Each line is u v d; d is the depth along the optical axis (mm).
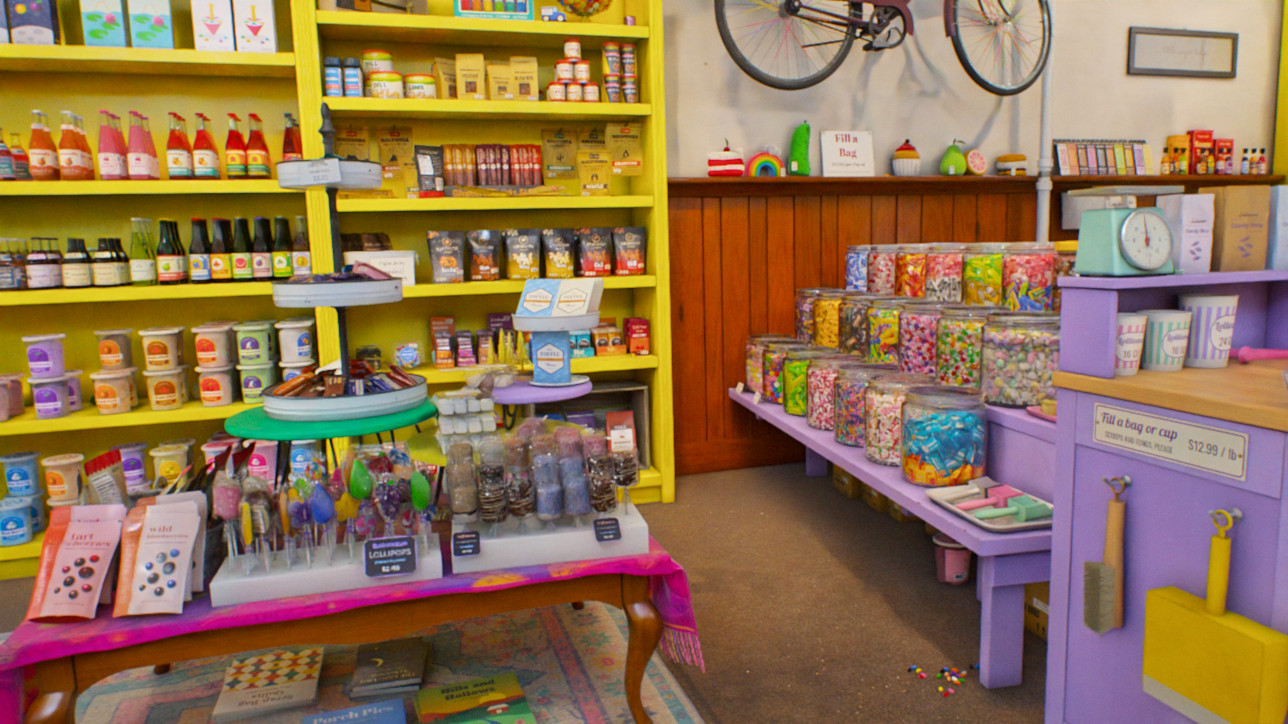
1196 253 1640
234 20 2978
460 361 3334
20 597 2743
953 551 2597
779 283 4003
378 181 2047
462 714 1901
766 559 2891
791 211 3977
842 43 3672
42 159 2778
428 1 3380
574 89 3272
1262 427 1292
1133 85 4496
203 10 2860
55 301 2826
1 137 3016
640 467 3638
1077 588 1674
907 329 2830
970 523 1998
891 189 4085
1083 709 1680
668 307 3460
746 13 3817
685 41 3750
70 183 2797
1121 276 1559
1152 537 1498
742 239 3921
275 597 1619
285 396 2023
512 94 3193
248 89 3229
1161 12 4493
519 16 3166
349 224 3394
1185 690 1390
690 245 3849
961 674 2077
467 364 3343
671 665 2181
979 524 1959
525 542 1745
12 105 3014
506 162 3419
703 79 3796
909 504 2218
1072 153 4412
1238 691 1298
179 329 3066
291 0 2918
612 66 3307
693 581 2721
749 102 3873
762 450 4076
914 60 4095
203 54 2865
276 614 1564
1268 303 1815
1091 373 1605
